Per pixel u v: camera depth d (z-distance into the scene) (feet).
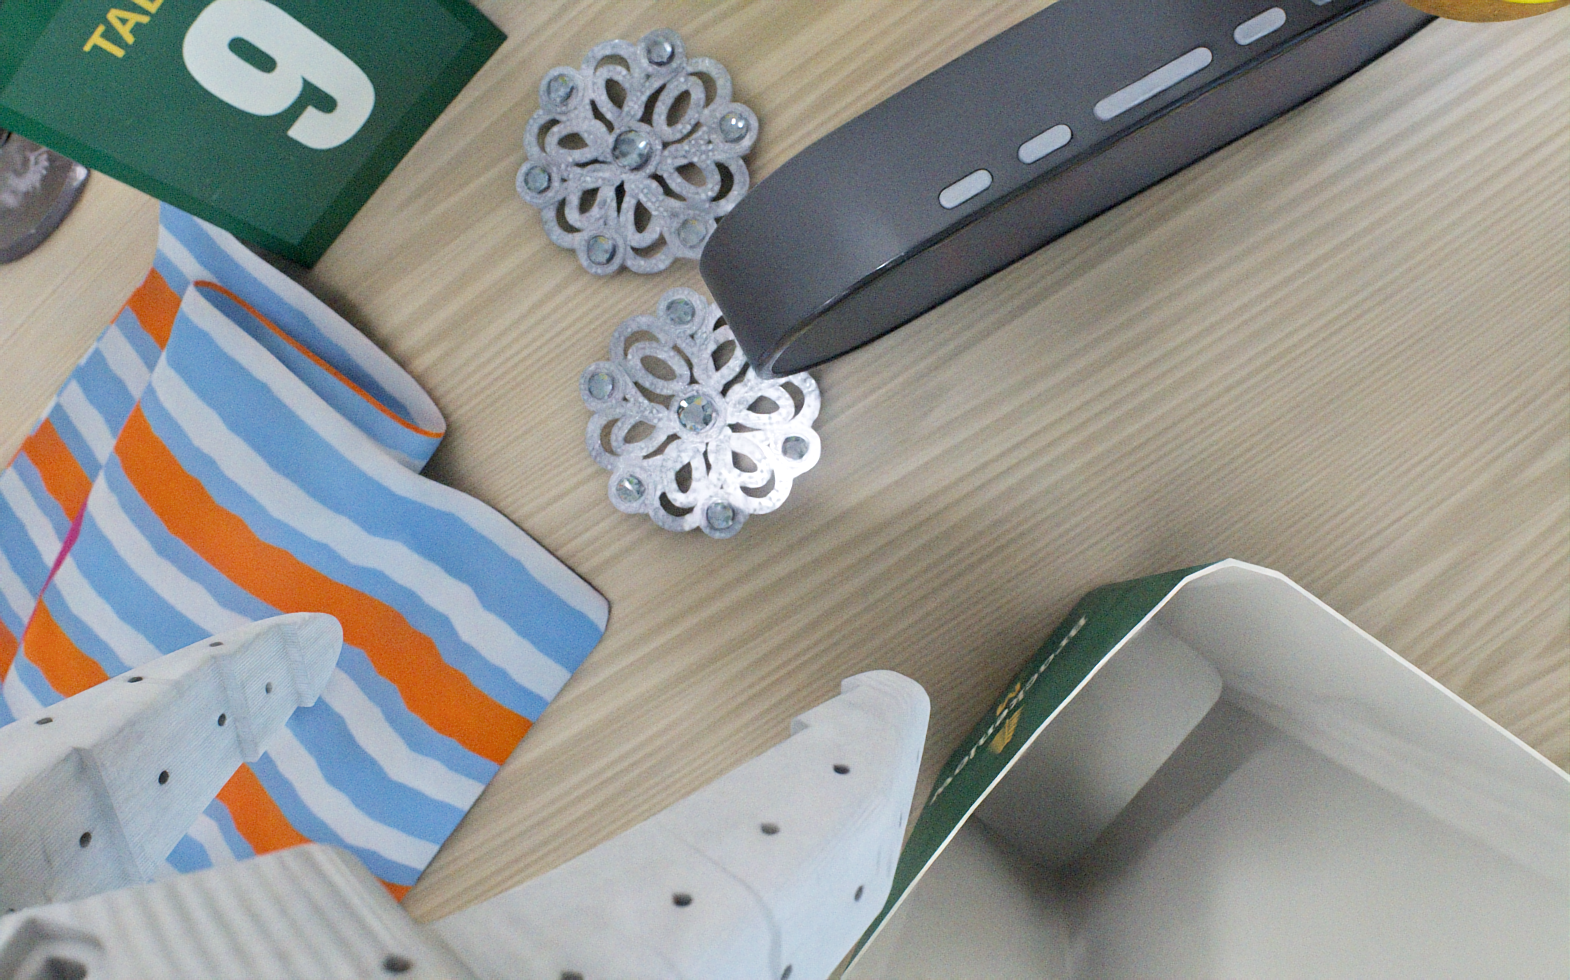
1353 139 0.619
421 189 0.730
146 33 0.536
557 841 0.740
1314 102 0.622
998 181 0.443
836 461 0.688
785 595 0.700
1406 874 0.387
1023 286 0.661
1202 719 0.650
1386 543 0.630
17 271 0.804
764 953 0.205
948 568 0.679
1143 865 0.588
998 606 0.675
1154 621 0.654
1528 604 0.615
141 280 0.779
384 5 0.628
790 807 0.237
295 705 0.351
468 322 0.729
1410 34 0.557
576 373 0.717
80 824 0.247
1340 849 0.437
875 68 0.669
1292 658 0.461
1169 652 0.653
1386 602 0.632
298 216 0.705
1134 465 0.655
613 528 0.719
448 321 0.732
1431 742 0.386
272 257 0.755
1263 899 0.462
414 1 0.640
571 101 0.687
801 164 0.460
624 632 0.721
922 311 0.662
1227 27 0.422
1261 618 0.451
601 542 0.721
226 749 0.314
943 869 0.601
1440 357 0.618
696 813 0.233
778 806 0.237
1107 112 0.431
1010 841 0.678
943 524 0.678
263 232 0.696
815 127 0.679
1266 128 0.629
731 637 0.708
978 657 0.679
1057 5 0.435
